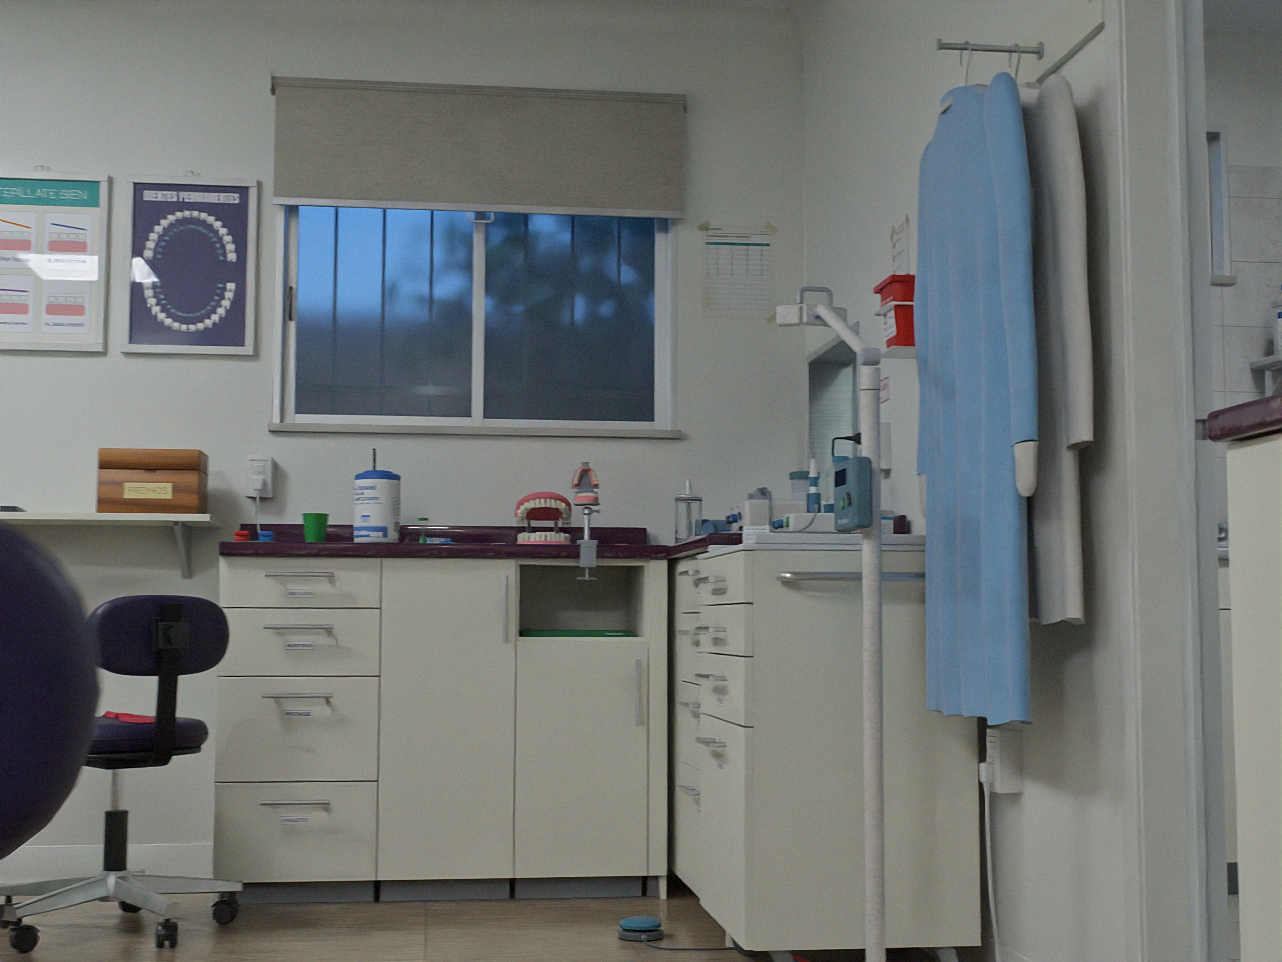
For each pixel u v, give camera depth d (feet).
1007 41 10.219
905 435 12.303
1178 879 8.096
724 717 10.628
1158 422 8.291
